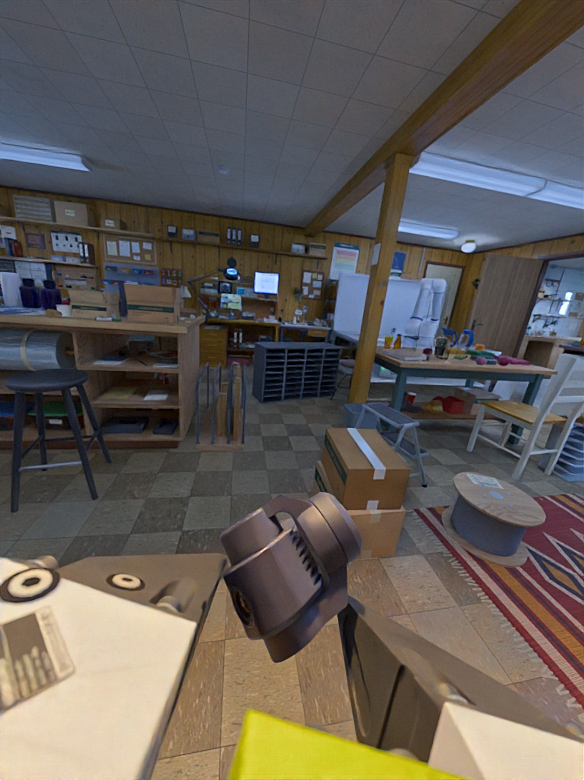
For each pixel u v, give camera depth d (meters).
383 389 3.811
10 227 3.758
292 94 1.572
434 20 1.093
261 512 0.094
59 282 4.047
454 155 2.022
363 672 0.073
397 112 1.636
